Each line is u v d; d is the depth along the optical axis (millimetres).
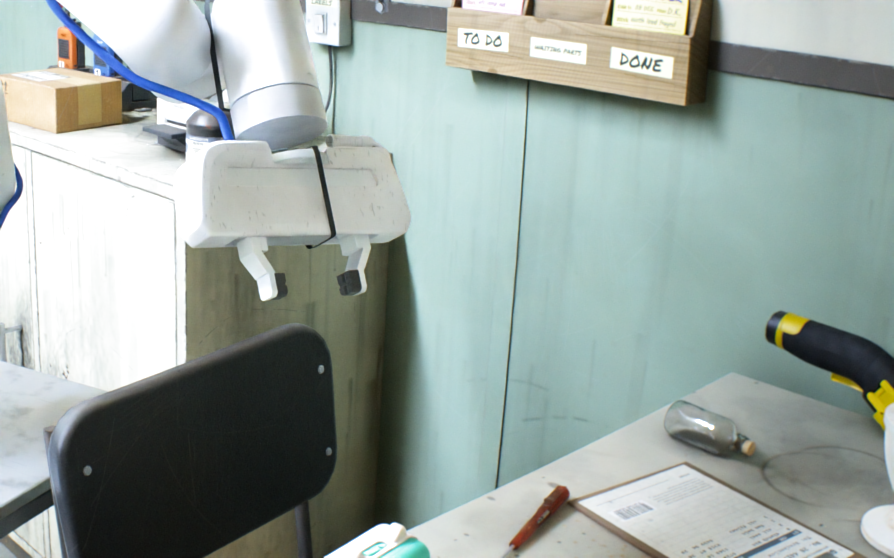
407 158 1809
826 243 1273
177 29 912
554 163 1582
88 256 1843
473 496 1796
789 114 1289
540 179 1606
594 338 1568
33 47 2726
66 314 1933
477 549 994
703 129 1386
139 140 1917
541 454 1672
